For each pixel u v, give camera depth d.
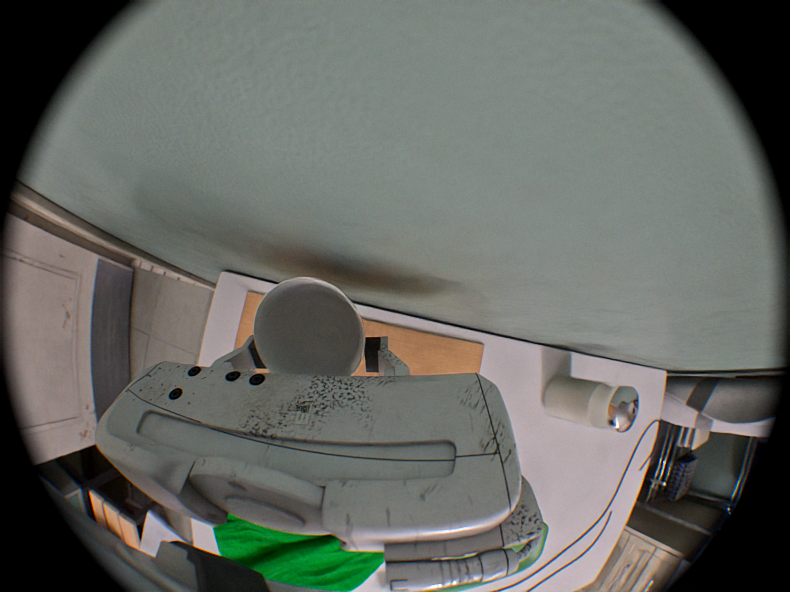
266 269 0.226
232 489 0.059
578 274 0.092
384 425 0.092
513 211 0.066
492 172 0.053
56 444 0.268
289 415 0.094
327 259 0.154
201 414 0.087
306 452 0.081
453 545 0.058
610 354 0.306
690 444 0.491
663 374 0.374
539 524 0.060
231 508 0.064
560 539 0.280
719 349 0.126
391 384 0.112
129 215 0.128
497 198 0.063
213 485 0.059
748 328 0.064
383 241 0.110
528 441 0.301
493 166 0.051
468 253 0.102
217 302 0.269
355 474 0.075
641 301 0.096
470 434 0.087
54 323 0.377
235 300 0.273
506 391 0.308
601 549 0.286
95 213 0.131
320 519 0.067
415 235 0.097
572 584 0.261
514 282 0.122
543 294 0.128
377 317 0.297
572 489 0.299
